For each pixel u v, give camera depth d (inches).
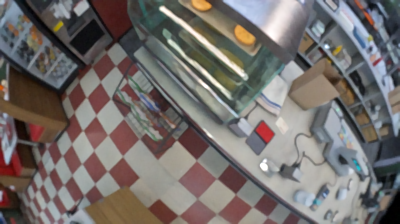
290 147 25.10
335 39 52.43
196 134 60.50
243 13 11.57
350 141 20.99
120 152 56.66
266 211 43.33
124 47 78.23
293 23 11.31
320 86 20.59
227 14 12.88
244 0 12.23
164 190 50.45
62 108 62.05
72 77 65.86
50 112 47.35
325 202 16.78
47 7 34.22
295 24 11.27
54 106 53.59
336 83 19.76
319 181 20.20
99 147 56.86
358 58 40.14
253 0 12.27
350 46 45.13
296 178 18.04
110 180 50.73
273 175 23.05
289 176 19.90
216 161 55.58
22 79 35.93
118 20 68.28
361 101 42.49
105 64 74.26
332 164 20.37
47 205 34.88
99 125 61.19
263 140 25.98
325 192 17.18
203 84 18.93
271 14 11.63
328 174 20.33
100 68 73.34
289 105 28.91
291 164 23.50
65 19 44.20
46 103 47.83
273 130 27.00
